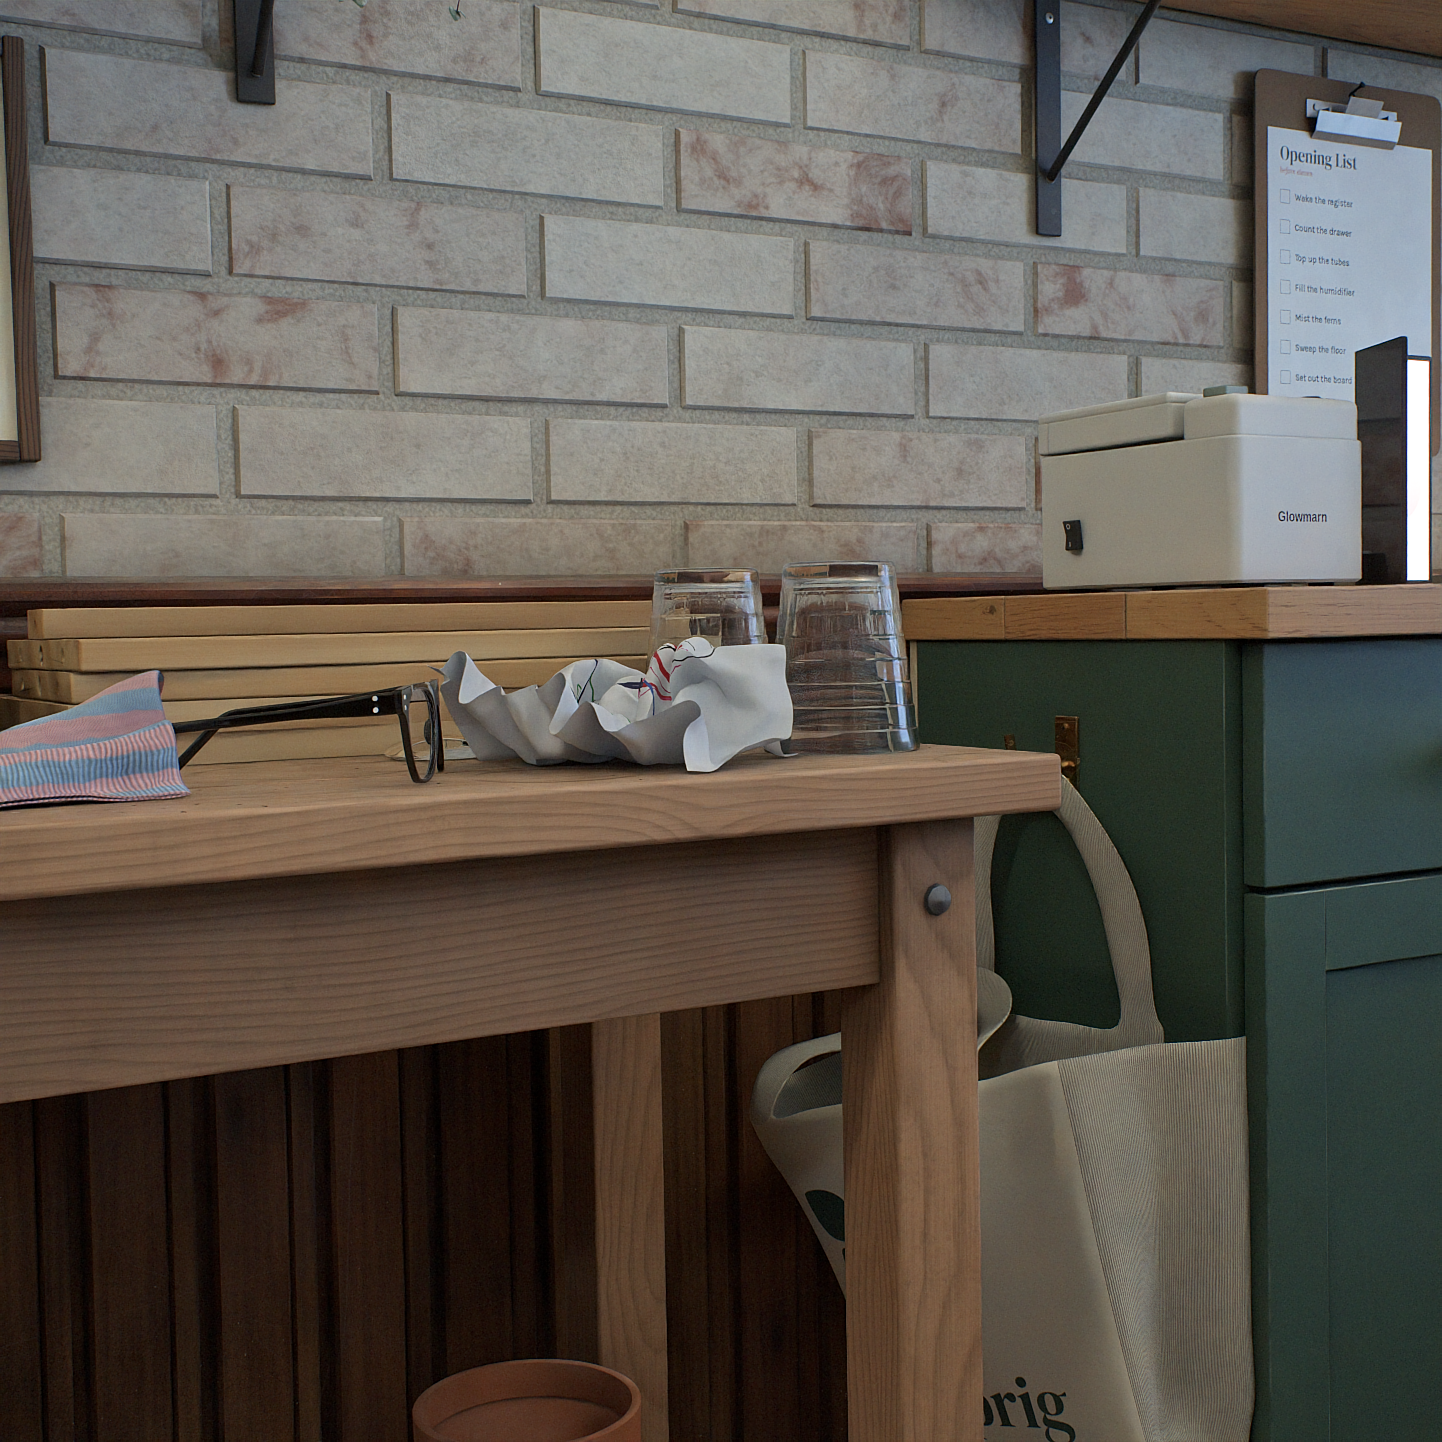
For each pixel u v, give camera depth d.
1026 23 1.508
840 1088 1.365
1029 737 1.307
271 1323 1.223
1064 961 1.285
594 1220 1.222
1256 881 1.150
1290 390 1.646
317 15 1.224
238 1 1.194
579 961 0.853
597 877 0.856
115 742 0.780
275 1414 1.227
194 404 1.195
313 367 1.230
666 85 1.350
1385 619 1.160
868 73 1.436
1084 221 1.544
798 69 1.408
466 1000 0.826
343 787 0.819
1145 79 1.571
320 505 1.238
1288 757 1.150
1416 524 1.345
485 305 1.290
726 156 1.376
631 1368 1.236
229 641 0.978
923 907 0.932
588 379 1.327
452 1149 1.282
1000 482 1.509
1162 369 1.589
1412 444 1.340
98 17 1.157
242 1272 1.212
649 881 0.869
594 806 0.808
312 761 0.985
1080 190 1.540
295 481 1.226
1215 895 1.163
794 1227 1.420
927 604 1.392
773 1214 1.411
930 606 1.389
